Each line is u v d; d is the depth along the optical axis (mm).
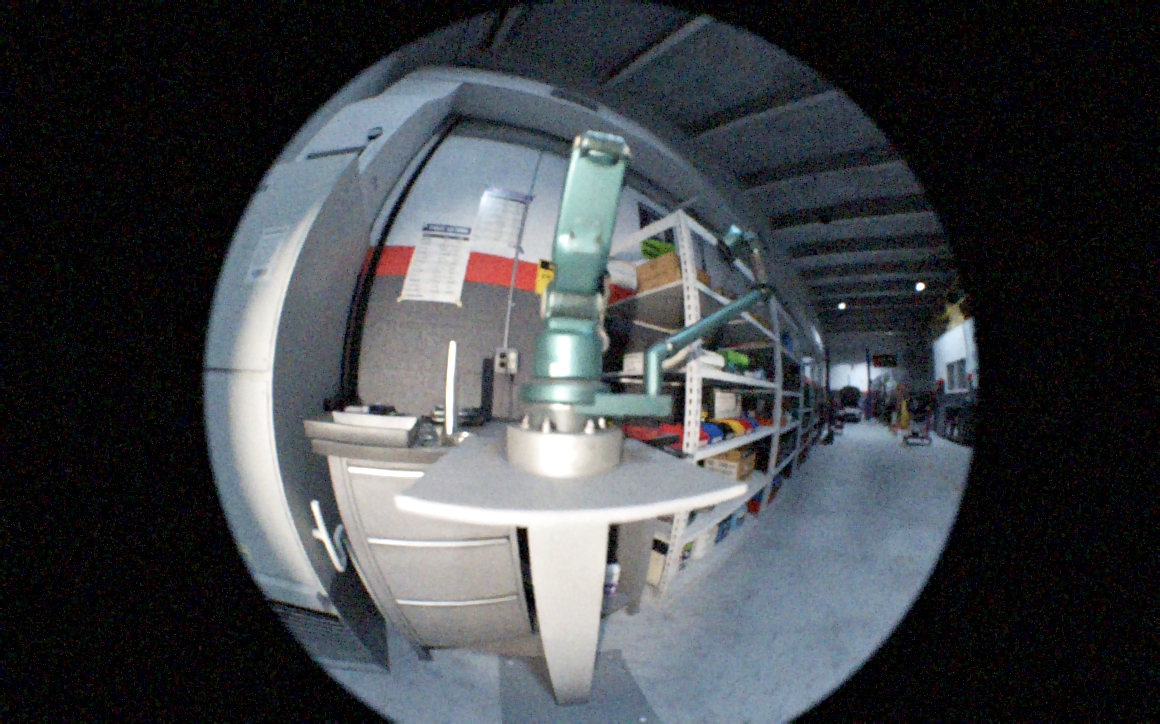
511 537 596
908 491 692
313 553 196
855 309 7476
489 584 542
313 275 290
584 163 220
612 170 229
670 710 211
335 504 458
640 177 1778
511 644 592
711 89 1330
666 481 264
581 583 301
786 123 1296
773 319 1636
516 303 1232
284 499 161
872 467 1795
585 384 302
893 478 1137
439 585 456
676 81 1384
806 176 2157
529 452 283
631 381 1539
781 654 283
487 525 563
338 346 612
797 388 4235
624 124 1151
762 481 1501
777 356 1569
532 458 282
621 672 458
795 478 2411
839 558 684
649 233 1086
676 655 523
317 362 430
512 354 1172
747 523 1561
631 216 1680
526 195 1219
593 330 331
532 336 1284
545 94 765
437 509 162
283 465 191
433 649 395
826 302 8168
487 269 1138
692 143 2700
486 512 171
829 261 5235
